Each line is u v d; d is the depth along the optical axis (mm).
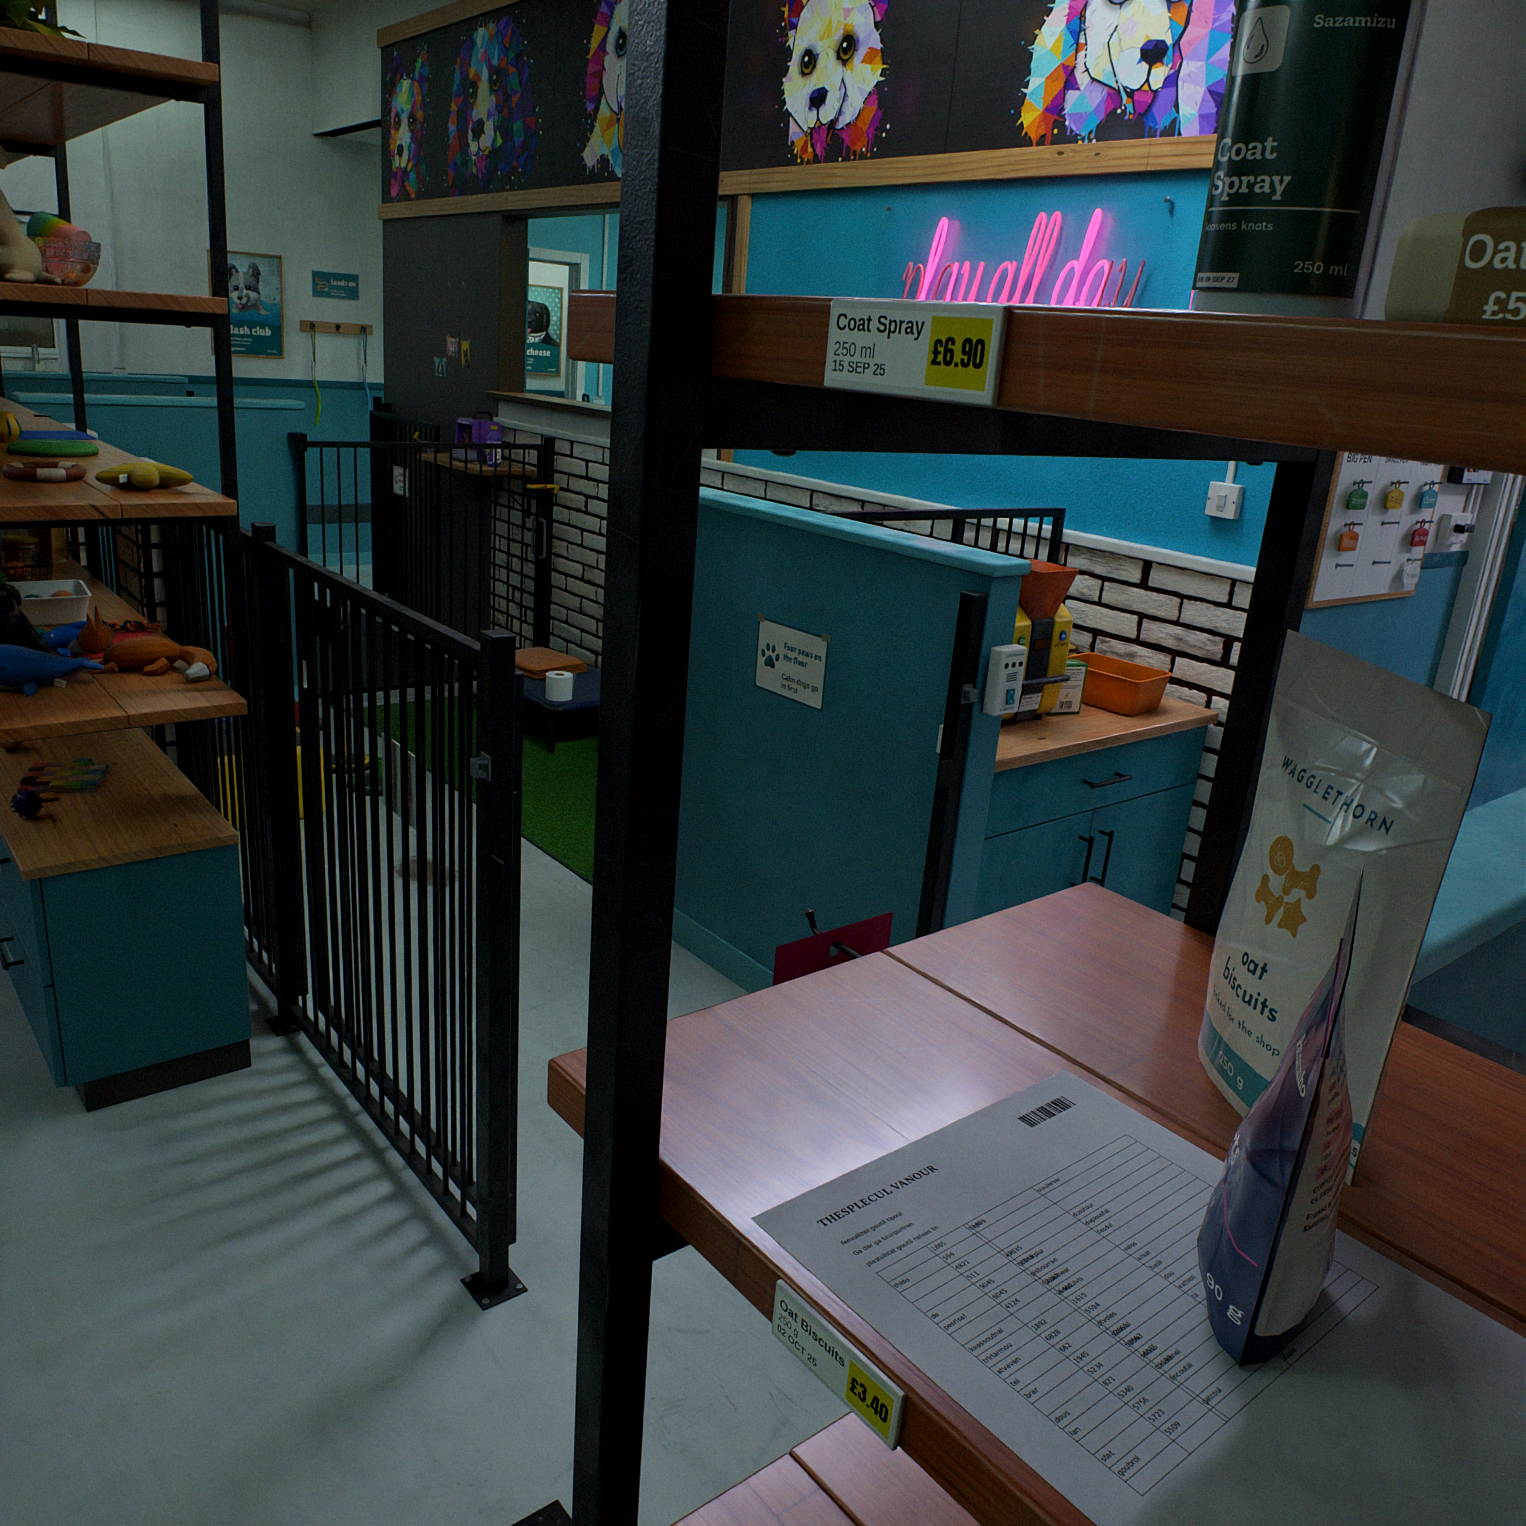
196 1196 2360
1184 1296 486
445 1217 2369
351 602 2244
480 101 5857
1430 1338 473
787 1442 1937
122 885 2479
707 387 435
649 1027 510
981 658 2507
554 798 4540
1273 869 599
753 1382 2047
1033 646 2885
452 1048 2316
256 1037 2900
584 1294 561
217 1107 2632
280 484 5011
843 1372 453
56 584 2977
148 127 6936
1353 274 408
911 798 2720
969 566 2478
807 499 4428
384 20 6537
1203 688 3316
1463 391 246
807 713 2952
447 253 6344
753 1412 1988
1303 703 610
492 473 5756
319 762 2736
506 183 5776
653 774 471
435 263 6463
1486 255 286
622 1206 532
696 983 3326
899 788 2745
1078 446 574
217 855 2587
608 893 490
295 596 2474
